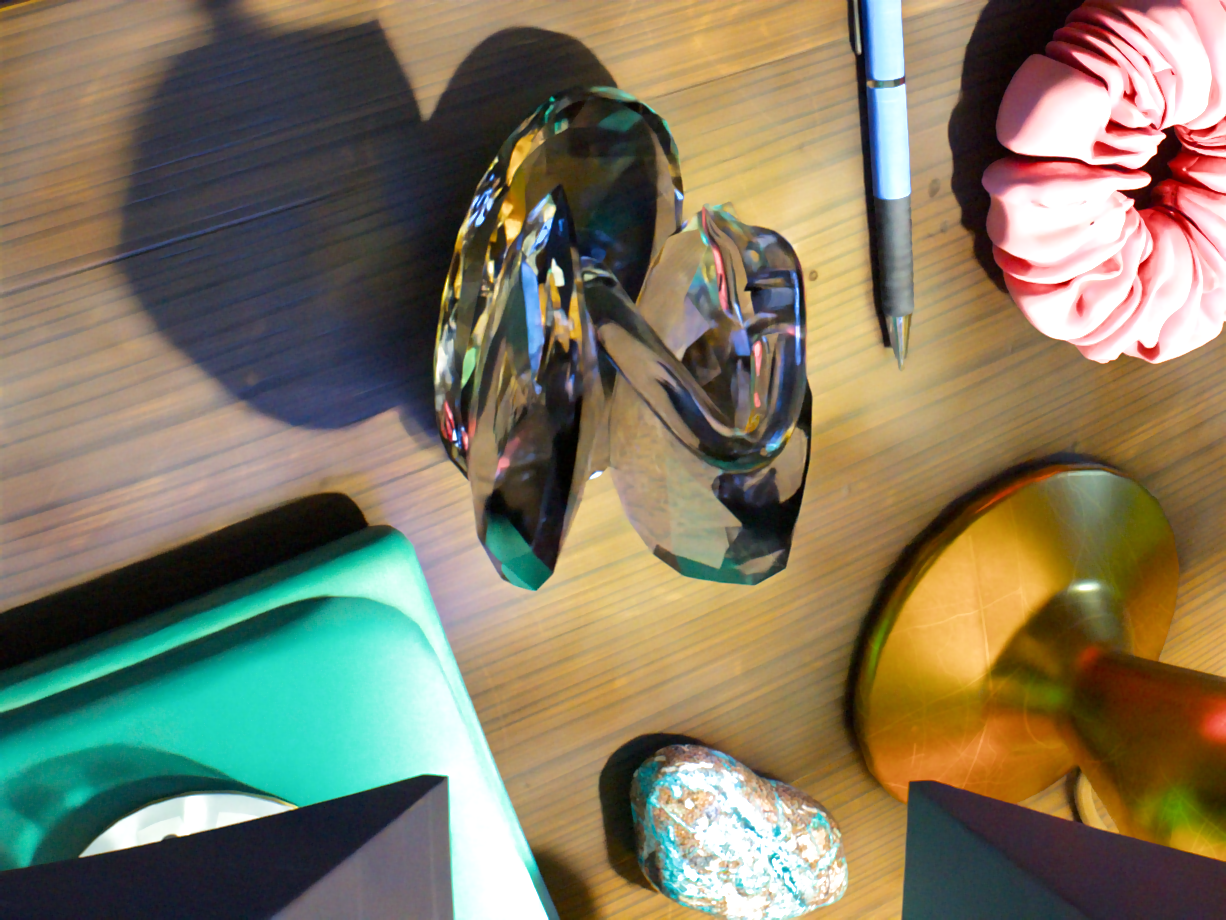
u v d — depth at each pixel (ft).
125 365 1.045
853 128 1.335
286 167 1.085
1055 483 1.500
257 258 1.085
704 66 1.249
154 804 0.956
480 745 1.177
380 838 0.236
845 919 1.522
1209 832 1.192
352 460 1.150
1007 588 1.457
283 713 1.026
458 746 1.080
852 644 1.446
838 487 1.400
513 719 1.265
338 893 0.211
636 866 1.364
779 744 1.424
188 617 1.040
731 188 1.282
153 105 1.027
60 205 1.003
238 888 0.193
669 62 1.232
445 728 1.079
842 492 1.403
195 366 1.073
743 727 1.397
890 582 1.455
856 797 1.491
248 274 1.083
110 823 0.949
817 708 1.440
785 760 1.432
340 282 1.121
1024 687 1.436
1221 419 1.663
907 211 1.345
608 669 1.306
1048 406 1.519
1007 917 0.228
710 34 1.246
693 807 1.289
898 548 1.452
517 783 1.278
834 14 1.304
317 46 1.082
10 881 0.174
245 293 1.084
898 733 1.446
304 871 0.207
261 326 1.095
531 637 1.260
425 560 1.196
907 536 1.455
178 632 1.030
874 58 1.305
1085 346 1.429
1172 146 1.541
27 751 0.950
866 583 1.440
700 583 1.340
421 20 1.120
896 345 1.379
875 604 1.451
